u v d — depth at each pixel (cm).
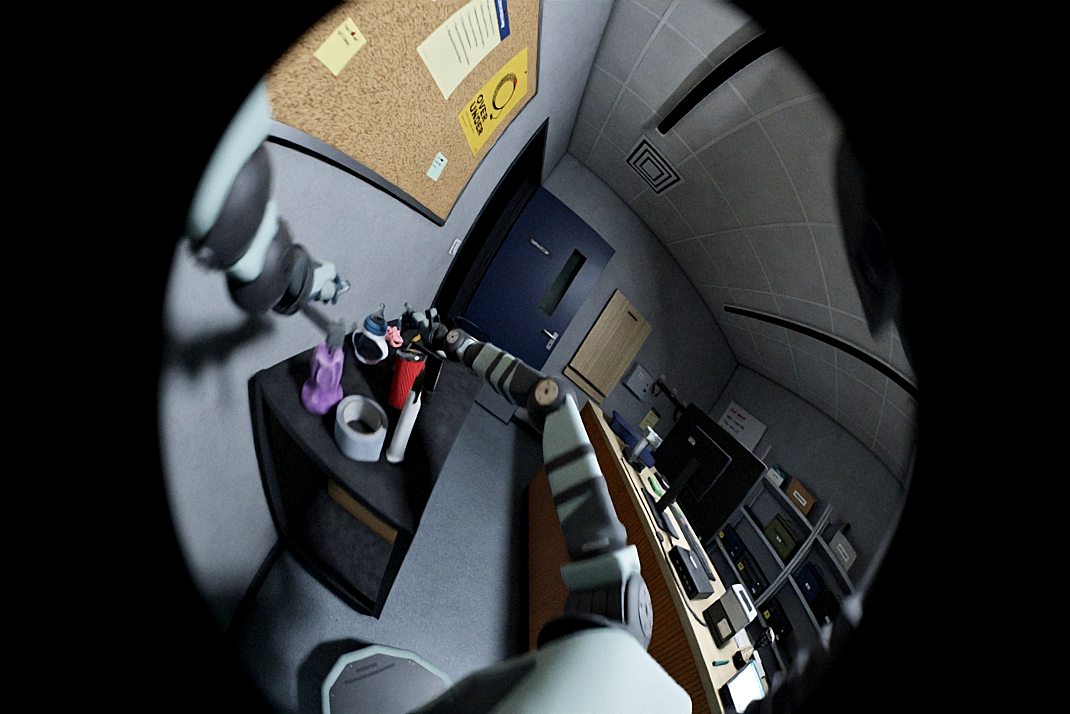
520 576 125.6
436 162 51.6
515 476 203.4
